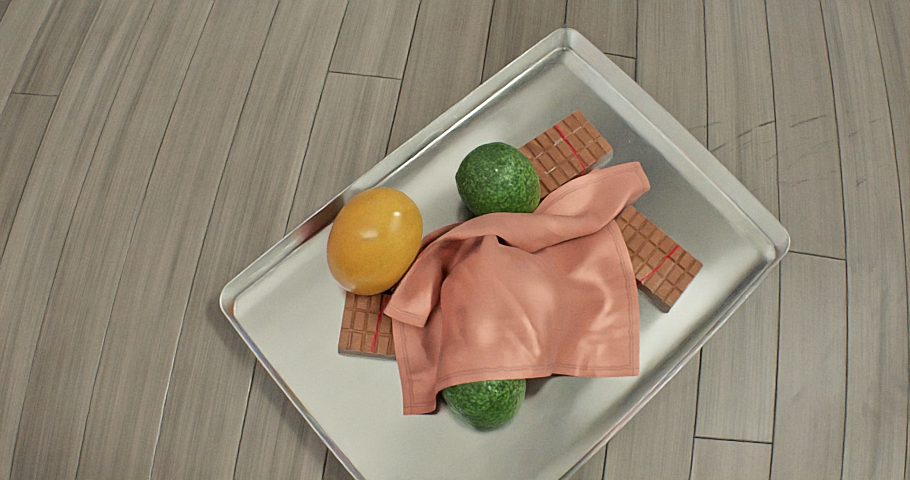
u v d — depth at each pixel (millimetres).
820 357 682
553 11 827
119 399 663
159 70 799
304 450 651
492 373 600
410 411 662
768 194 746
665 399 670
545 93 784
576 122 756
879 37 832
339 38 812
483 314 617
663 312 696
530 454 650
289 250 709
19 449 638
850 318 697
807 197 746
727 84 795
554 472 643
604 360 678
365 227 624
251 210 736
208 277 710
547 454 650
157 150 761
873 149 770
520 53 805
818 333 691
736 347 687
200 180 748
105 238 723
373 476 640
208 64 801
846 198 746
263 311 695
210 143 764
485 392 600
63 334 685
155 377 672
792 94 793
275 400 667
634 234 713
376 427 657
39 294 700
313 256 717
